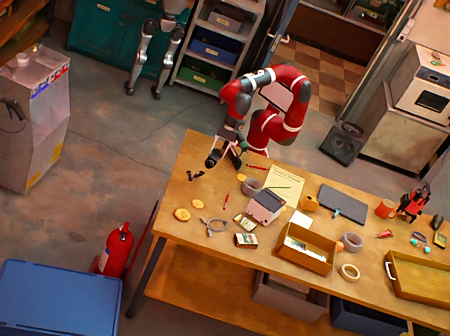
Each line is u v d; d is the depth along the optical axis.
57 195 3.821
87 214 3.780
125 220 3.850
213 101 5.331
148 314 3.350
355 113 5.712
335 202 3.367
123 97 4.913
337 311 3.426
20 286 2.851
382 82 5.432
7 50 4.637
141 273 3.559
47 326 2.736
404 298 2.958
